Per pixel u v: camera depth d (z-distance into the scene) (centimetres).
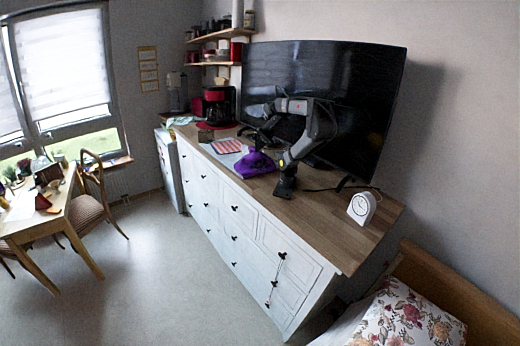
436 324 40.6
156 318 118.7
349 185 92.3
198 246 179.7
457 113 50.7
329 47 74.9
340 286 115.1
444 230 64.0
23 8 81.5
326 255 59.8
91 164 190.8
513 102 31.3
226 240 134.1
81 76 147.4
